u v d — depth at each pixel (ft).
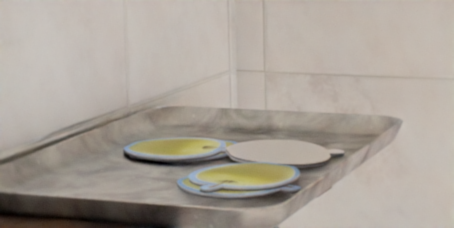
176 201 3.315
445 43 4.735
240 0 5.039
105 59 4.133
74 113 3.972
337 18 4.889
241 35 5.062
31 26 3.728
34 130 3.768
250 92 5.087
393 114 4.862
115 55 4.192
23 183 3.545
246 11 5.036
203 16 4.794
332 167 3.659
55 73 3.860
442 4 4.715
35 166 3.651
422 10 4.749
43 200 3.190
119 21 4.206
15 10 3.649
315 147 3.852
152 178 3.580
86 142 3.929
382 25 4.821
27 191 3.465
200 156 3.763
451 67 4.741
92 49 4.054
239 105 5.116
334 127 4.159
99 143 3.991
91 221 3.191
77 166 3.757
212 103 4.903
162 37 4.494
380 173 4.922
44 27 3.792
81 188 3.483
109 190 3.452
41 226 3.156
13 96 3.659
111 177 3.605
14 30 3.649
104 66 4.129
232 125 4.283
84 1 3.996
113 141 4.055
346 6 4.866
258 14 5.018
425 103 4.804
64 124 3.921
